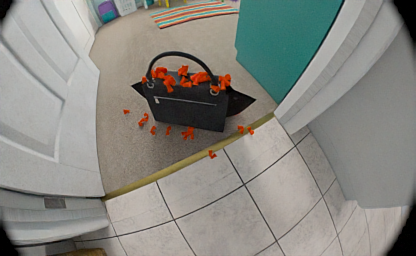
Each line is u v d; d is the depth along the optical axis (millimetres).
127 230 362
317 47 261
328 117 387
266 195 416
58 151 263
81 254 183
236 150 500
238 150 500
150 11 1370
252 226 368
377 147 176
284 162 465
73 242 271
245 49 597
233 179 453
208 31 915
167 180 459
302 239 305
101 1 1178
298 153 476
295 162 460
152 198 428
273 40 411
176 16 1125
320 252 244
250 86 637
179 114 472
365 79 180
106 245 313
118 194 425
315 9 188
